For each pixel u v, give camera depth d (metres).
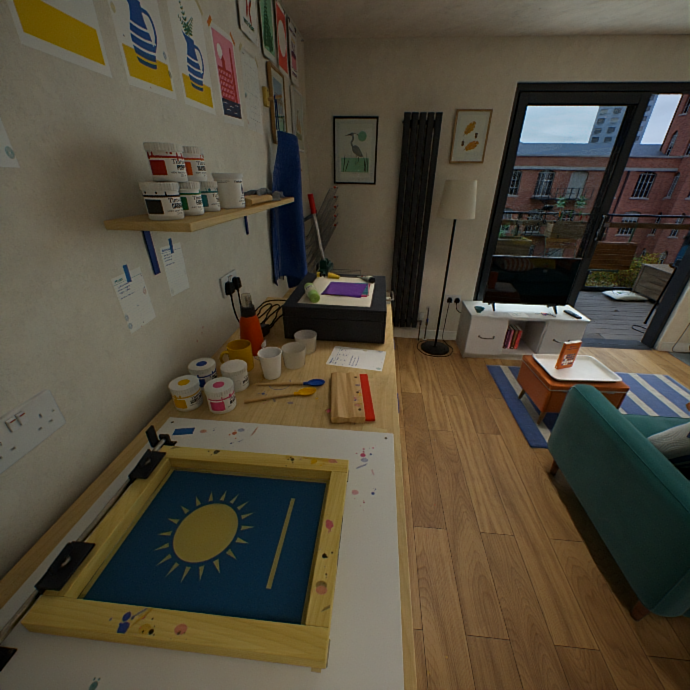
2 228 0.539
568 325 2.778
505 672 1.111
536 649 1.166
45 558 0.577
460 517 1.613
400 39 2.303
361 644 0.464
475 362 2.963
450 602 1.291
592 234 2.830
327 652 0.452
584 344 3.301
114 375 0.790
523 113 2.476
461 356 3.057
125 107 0.779
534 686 1.081
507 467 1.896
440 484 1.784
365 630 0.479
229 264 1.372
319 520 0.627
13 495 0.578
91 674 0.432
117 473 0.742
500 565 1.417
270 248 1.883
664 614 1.113
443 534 1.535
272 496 0.670
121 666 0.440
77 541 0.537
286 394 1.001
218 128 1.220
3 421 0.548
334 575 0.514
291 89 2.078
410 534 1.533
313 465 0.707
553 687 1.080
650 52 2.222
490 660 1.138
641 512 1.178
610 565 1.424
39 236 0.598
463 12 1.933
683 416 2.321
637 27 2.085
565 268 2.727
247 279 1.572
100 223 0.727
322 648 0.435
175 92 0.961
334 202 2.848
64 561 0.500
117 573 0.538
